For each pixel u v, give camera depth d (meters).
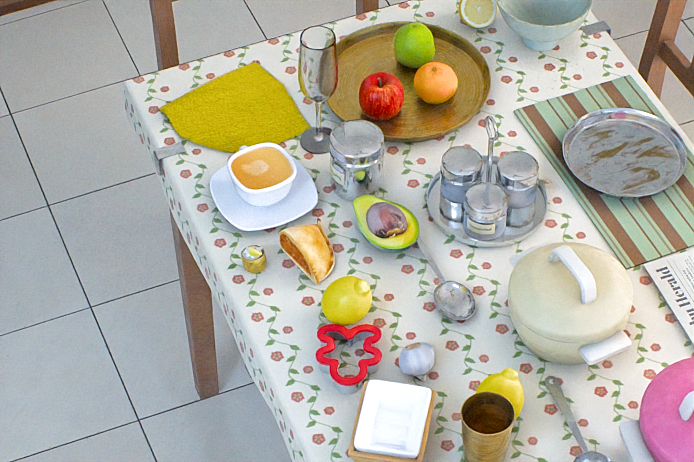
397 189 2.757
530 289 2.492
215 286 2.701
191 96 2.891
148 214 3.774
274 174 2.695
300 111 2.869
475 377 2.525
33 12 4.195
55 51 4.105
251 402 3.458
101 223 3.759
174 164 2.797
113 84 4.030
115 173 3.852
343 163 2.686
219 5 4.199
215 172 2.759
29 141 3.918
